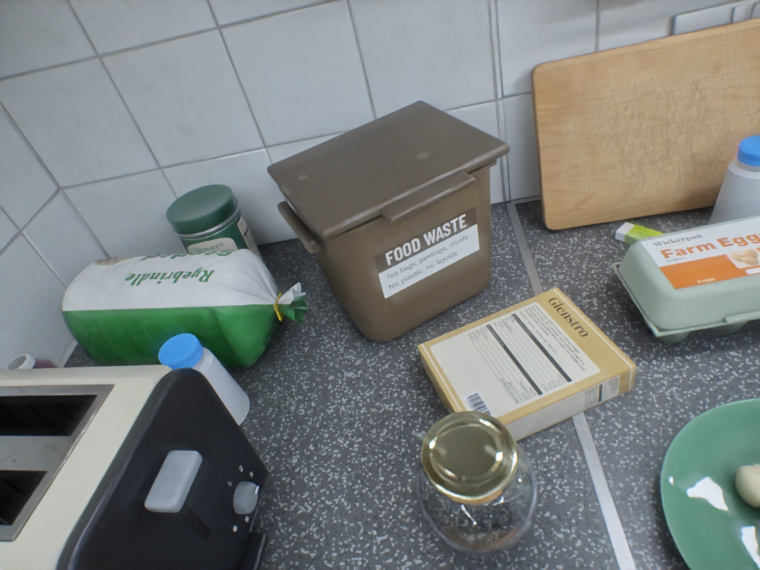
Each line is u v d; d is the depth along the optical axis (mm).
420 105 619
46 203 724
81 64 638
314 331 639
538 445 467
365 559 427
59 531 293
